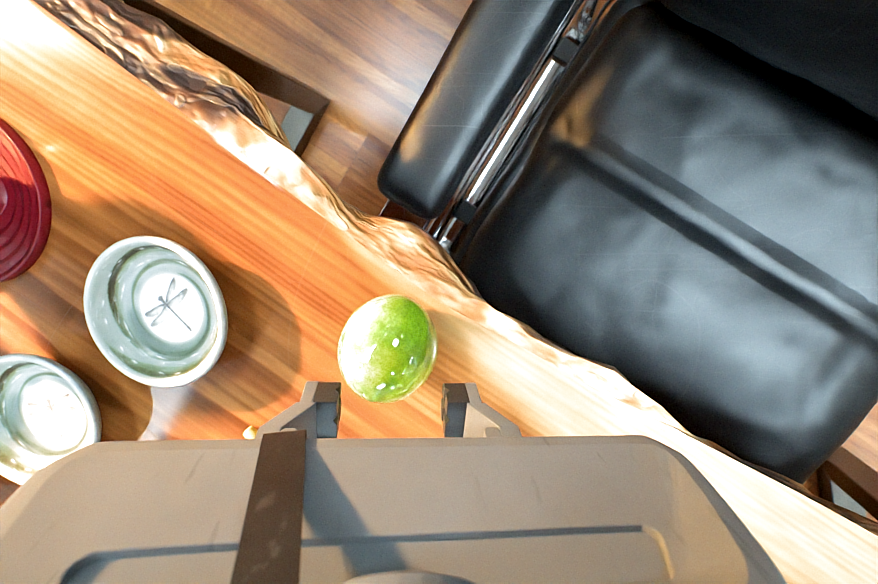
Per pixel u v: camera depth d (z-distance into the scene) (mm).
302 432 146
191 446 136
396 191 343
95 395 318
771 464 512
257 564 94
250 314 290
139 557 106
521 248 510
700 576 110
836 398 491
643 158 479
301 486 119
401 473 133
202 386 304
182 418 311
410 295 272
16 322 316
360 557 110
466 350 274
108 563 104
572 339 515
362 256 272
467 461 141
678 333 494
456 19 952
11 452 317
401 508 122
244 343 294
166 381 281
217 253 286
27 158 286
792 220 462
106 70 274
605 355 513
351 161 1037
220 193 278
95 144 284
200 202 281
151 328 292
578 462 145
